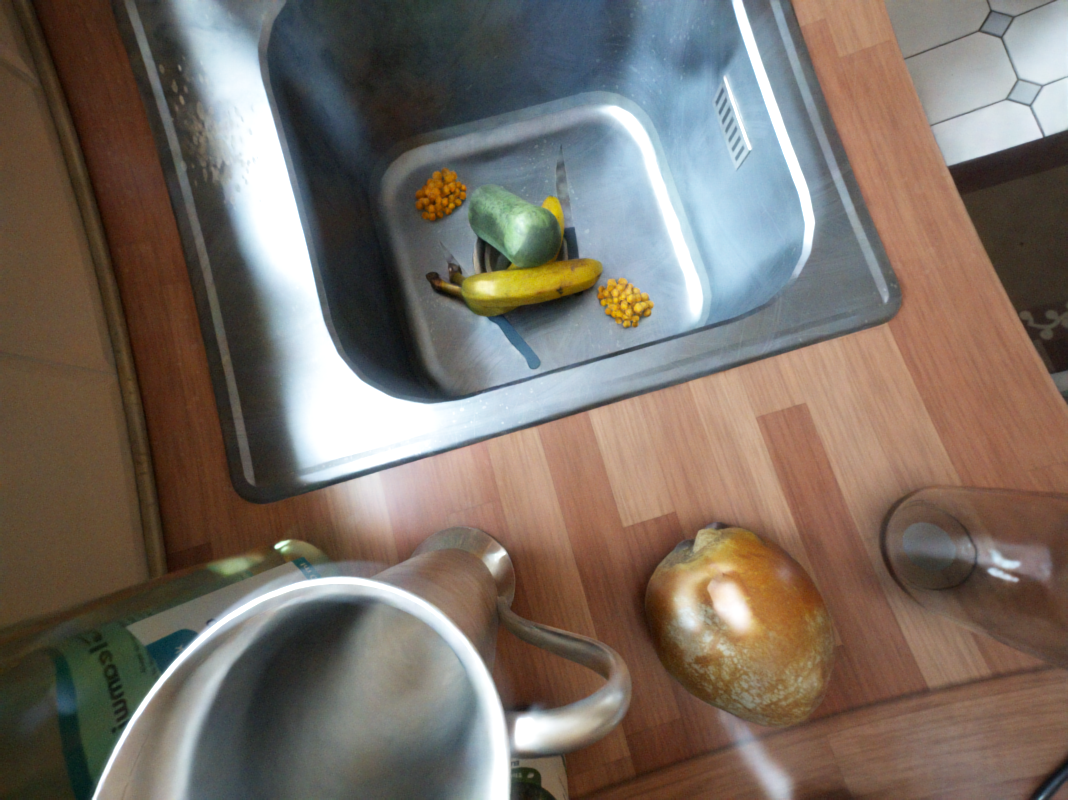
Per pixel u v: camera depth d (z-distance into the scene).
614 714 0.114
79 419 0.249
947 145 1.328
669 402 0.285
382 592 0.110
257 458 0.275
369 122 0.428
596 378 0.284
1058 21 1.379
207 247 0.295
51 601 0.217
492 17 0.384
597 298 0.461
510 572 0.263
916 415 0.285
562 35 0.415
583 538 0.271
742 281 0.383
